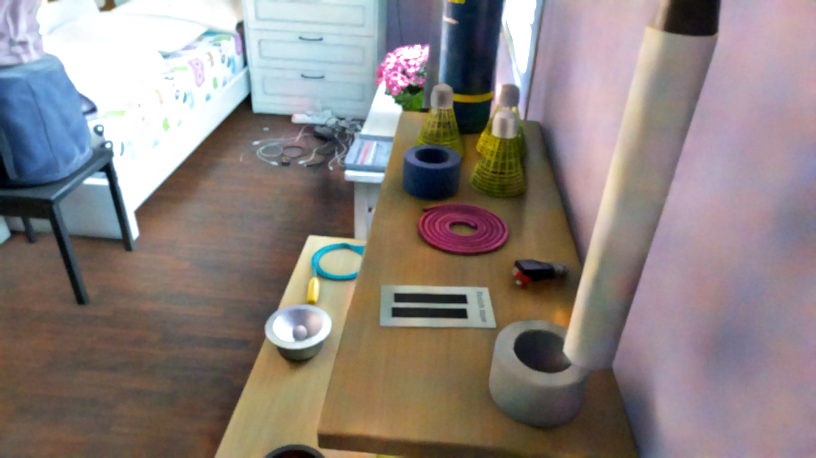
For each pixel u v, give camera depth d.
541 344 0.390
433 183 0.596
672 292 0.321
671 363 0.315
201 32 3.122
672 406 0.309
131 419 1.626
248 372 1.794
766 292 0.231
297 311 1.190
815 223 0.205
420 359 0.409
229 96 3.307
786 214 0.222
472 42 0.696
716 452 0.260
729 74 0.276
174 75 2.735
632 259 0.252
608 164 0.463
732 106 0.271
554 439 0.356
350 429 0.356
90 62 2.341
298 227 2.523
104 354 1.833
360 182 1.818
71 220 2.355
